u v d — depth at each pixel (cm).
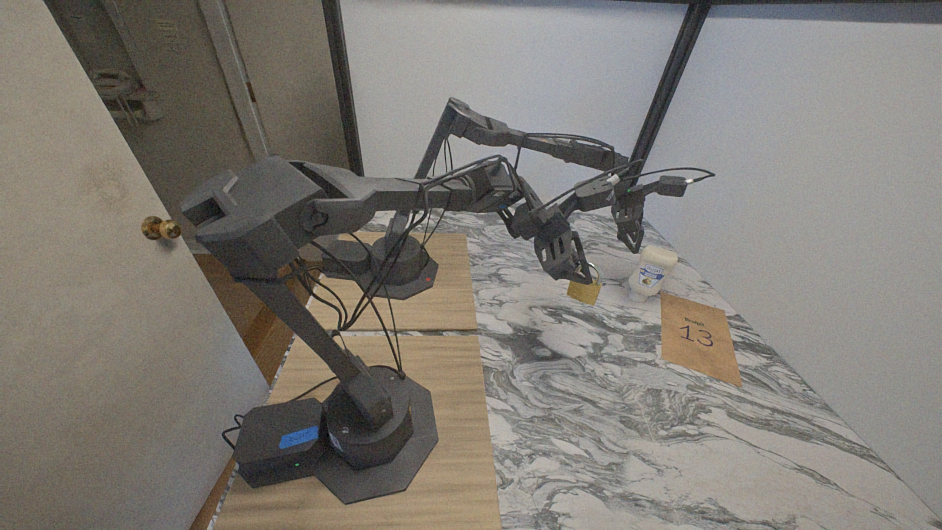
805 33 65.9
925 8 49.7
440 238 99.4
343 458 49.4
